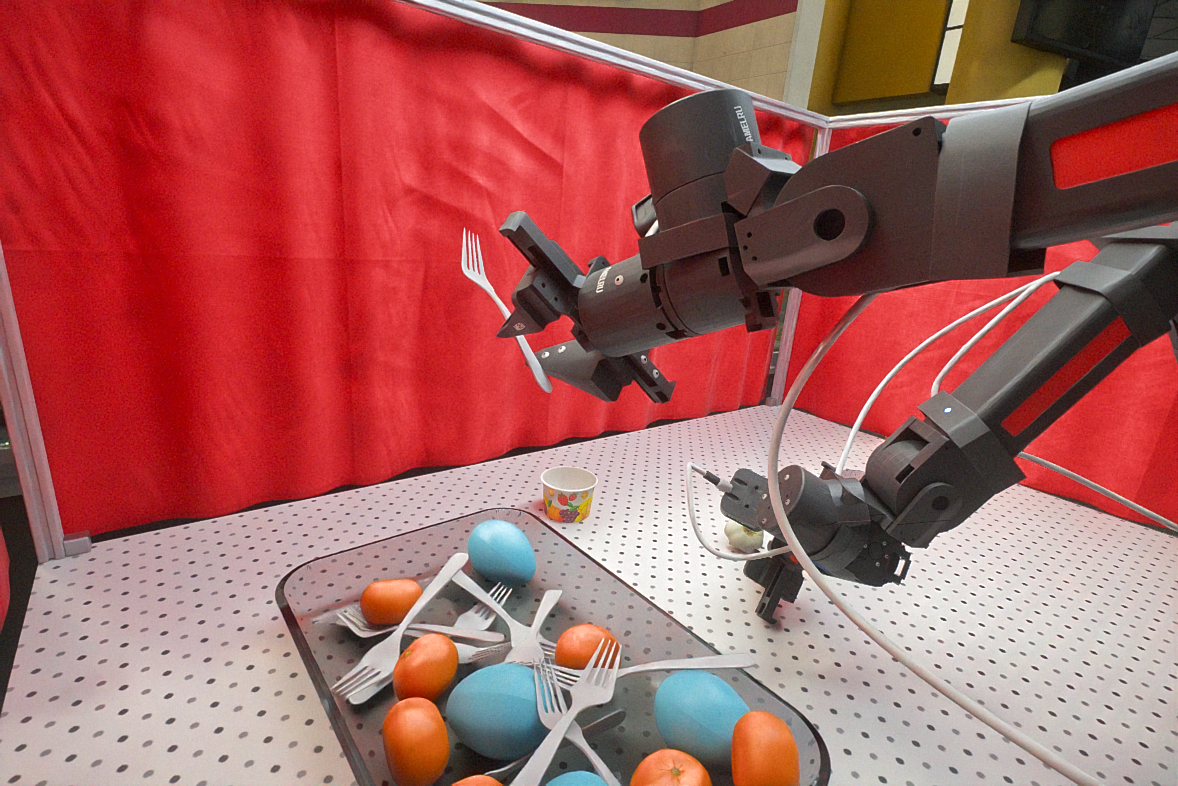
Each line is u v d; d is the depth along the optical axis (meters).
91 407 0.589
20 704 0.413
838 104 3.535
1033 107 0.194
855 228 0.228
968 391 0.447
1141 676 0.534
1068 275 0.430
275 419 0.693
